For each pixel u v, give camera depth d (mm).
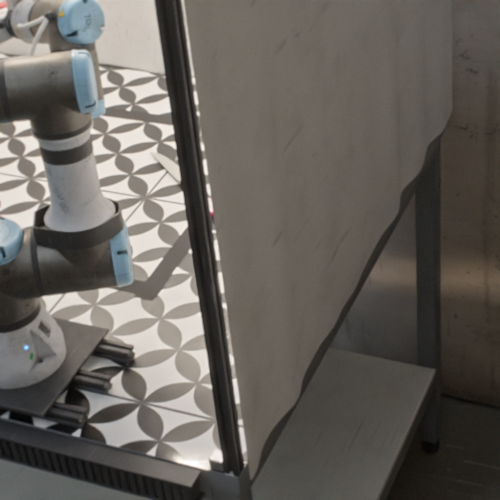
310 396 2450
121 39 2385
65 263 1568
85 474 1594
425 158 2090
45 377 1658
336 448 2329
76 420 1603
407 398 2419
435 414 2556
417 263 2342
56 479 2332
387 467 2278
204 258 1323
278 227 1454
